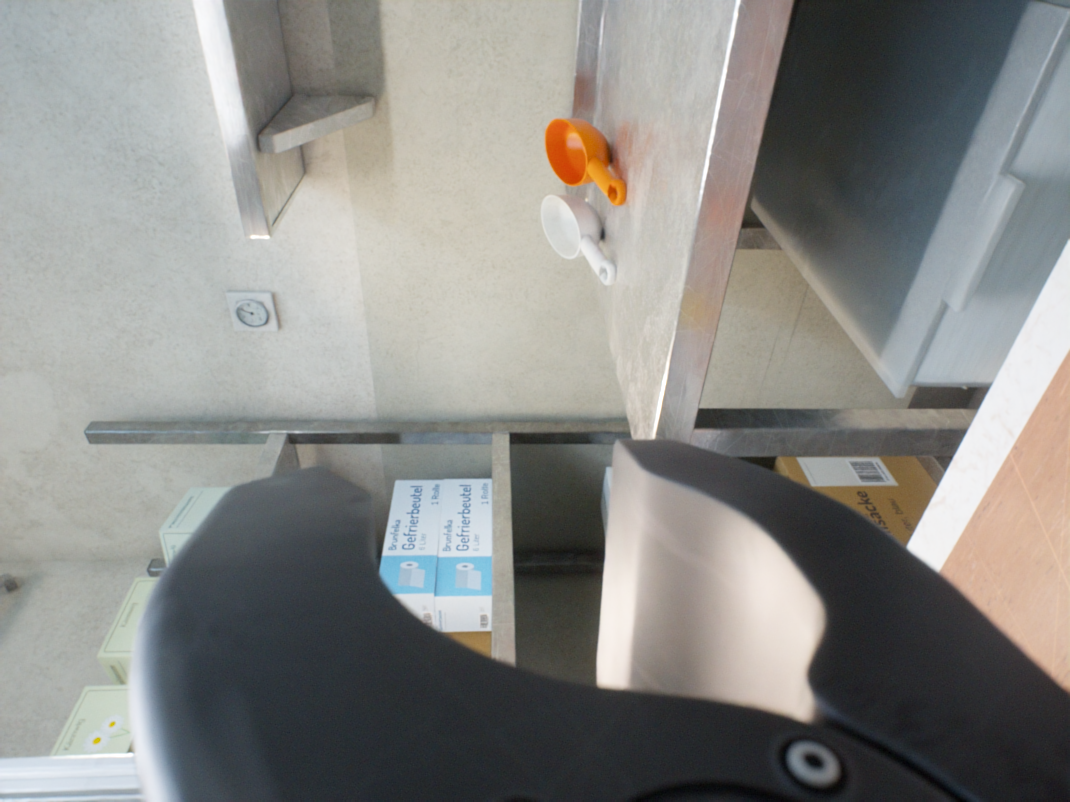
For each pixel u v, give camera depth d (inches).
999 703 2.34
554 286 50.64
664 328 25.91
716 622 3.90
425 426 55.47
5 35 38.98
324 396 55.38
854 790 2.00
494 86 42.13
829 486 54.37
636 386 30.81
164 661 2.42
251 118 34.35
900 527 51.08
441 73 41.51
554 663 59.34
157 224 46.07
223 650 2.48
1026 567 16.02
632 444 5.09
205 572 3.05
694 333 24.67
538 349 53.88
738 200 21.75
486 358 54.10
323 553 3.16
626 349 33.11
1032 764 2.11
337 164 44.40
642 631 4.66
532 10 39.78
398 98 42.22
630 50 32.54
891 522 51.45
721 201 21.74
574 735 2.16
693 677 4.19
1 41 39.15
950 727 2.23
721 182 21.37
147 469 58.90
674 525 4.16
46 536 63.00
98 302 49.25
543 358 54.42
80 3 38.27
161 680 2.33
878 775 2.06
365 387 55.09
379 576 2.93
